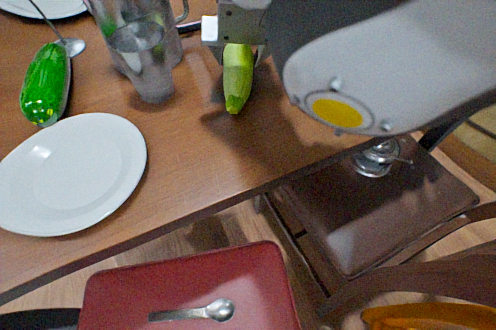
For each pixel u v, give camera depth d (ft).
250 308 1.645
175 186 1.064
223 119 1.261
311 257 3.269
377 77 0.293
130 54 1.038
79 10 1.725
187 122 1.252
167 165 1.120
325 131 1.214
